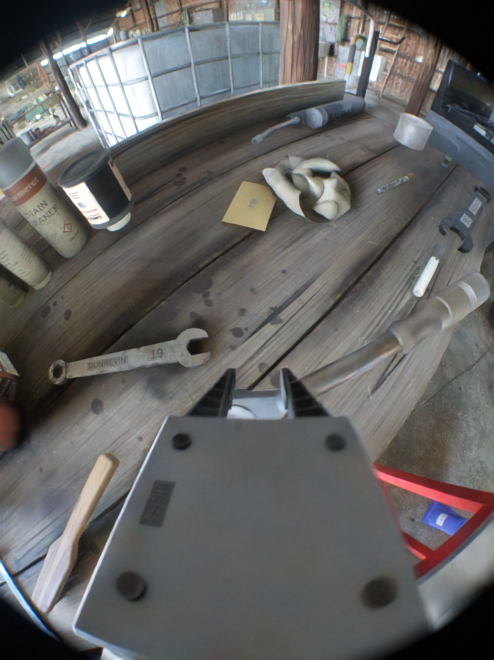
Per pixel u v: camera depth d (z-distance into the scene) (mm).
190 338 267
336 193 309
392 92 2804
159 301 298
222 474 56
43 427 242
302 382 147
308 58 469
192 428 73
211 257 317
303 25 354
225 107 392
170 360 259
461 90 462
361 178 378
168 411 246
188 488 51
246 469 57
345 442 63
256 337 271
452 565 175
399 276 291
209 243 326
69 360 274
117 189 286
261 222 331
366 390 240
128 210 323
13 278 290
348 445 62
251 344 268
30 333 295
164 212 361
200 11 2805
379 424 225
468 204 344
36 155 2706
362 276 321
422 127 375
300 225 331
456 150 640
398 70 2305
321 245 315
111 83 592
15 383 231
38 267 297
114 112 742
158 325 284
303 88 449
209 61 607
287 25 369
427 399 1001
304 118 449
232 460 60
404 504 823
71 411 249
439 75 1814
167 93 660
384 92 2919
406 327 132
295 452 62
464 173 414
